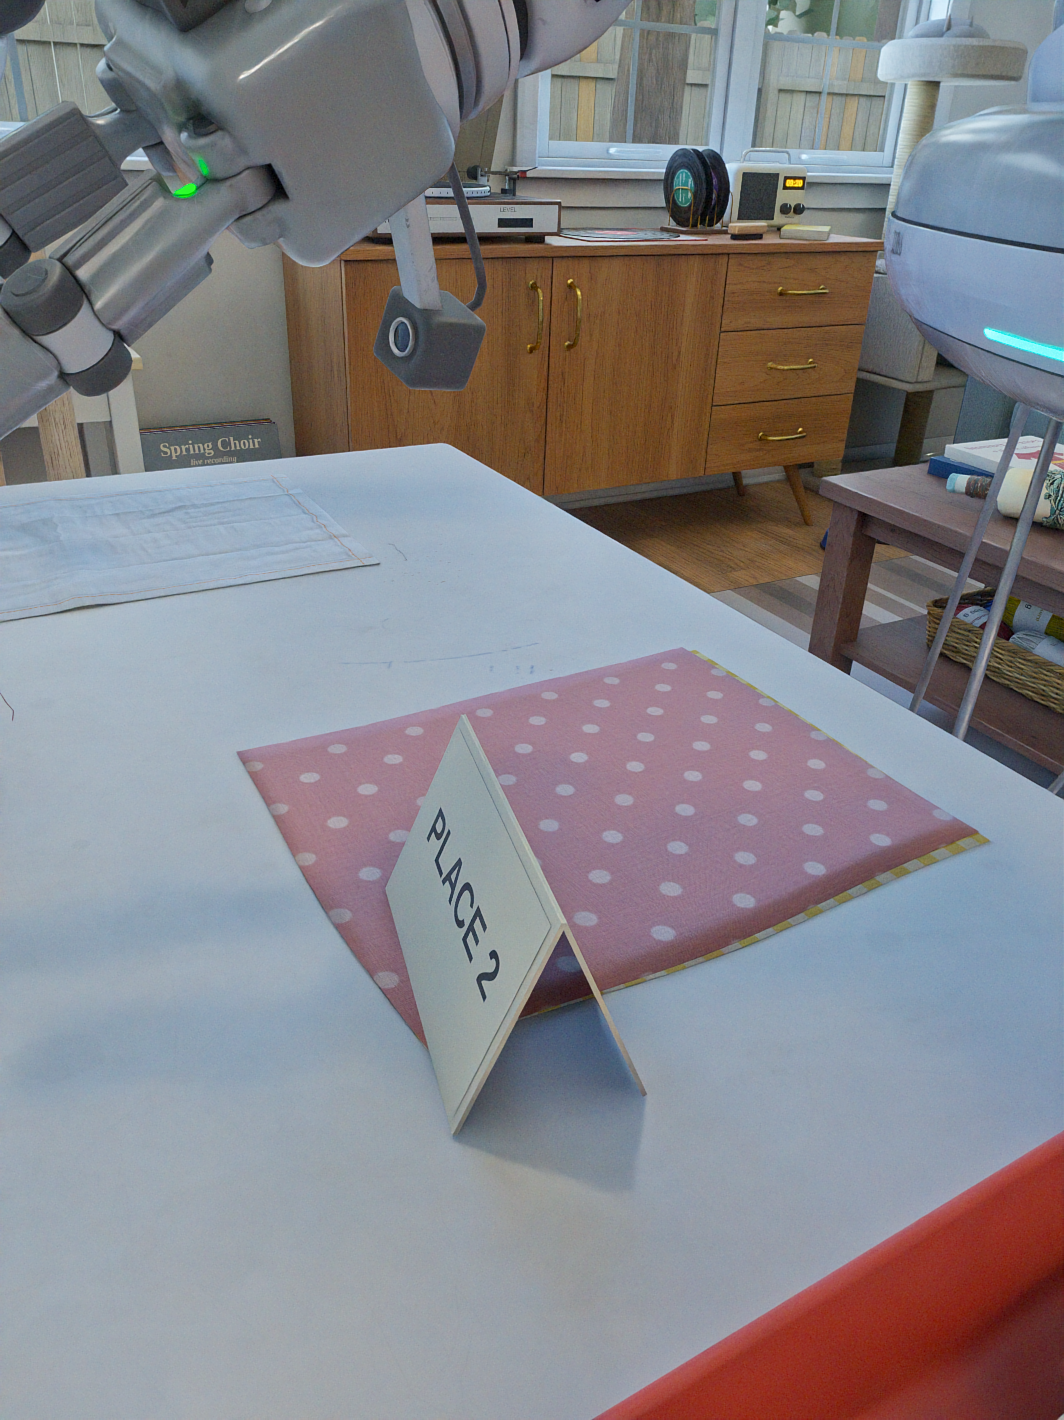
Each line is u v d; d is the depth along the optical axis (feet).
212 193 0.764
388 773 1.209
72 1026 0.860
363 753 1.246
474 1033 0.778
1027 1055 0.865
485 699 1.375
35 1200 0.720
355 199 0.811
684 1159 0.766
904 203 1.587
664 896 1.028
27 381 0.746
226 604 1.629
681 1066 0.843
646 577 1.786
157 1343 0.638
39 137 0.831
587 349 7.783
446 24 0.787
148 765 1.213
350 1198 0.729
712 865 1.074
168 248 0.757
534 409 7.790
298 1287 0.672
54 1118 0.780
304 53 0.723
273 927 0.974
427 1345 0.643
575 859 1.076
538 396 7.760
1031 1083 0.839
